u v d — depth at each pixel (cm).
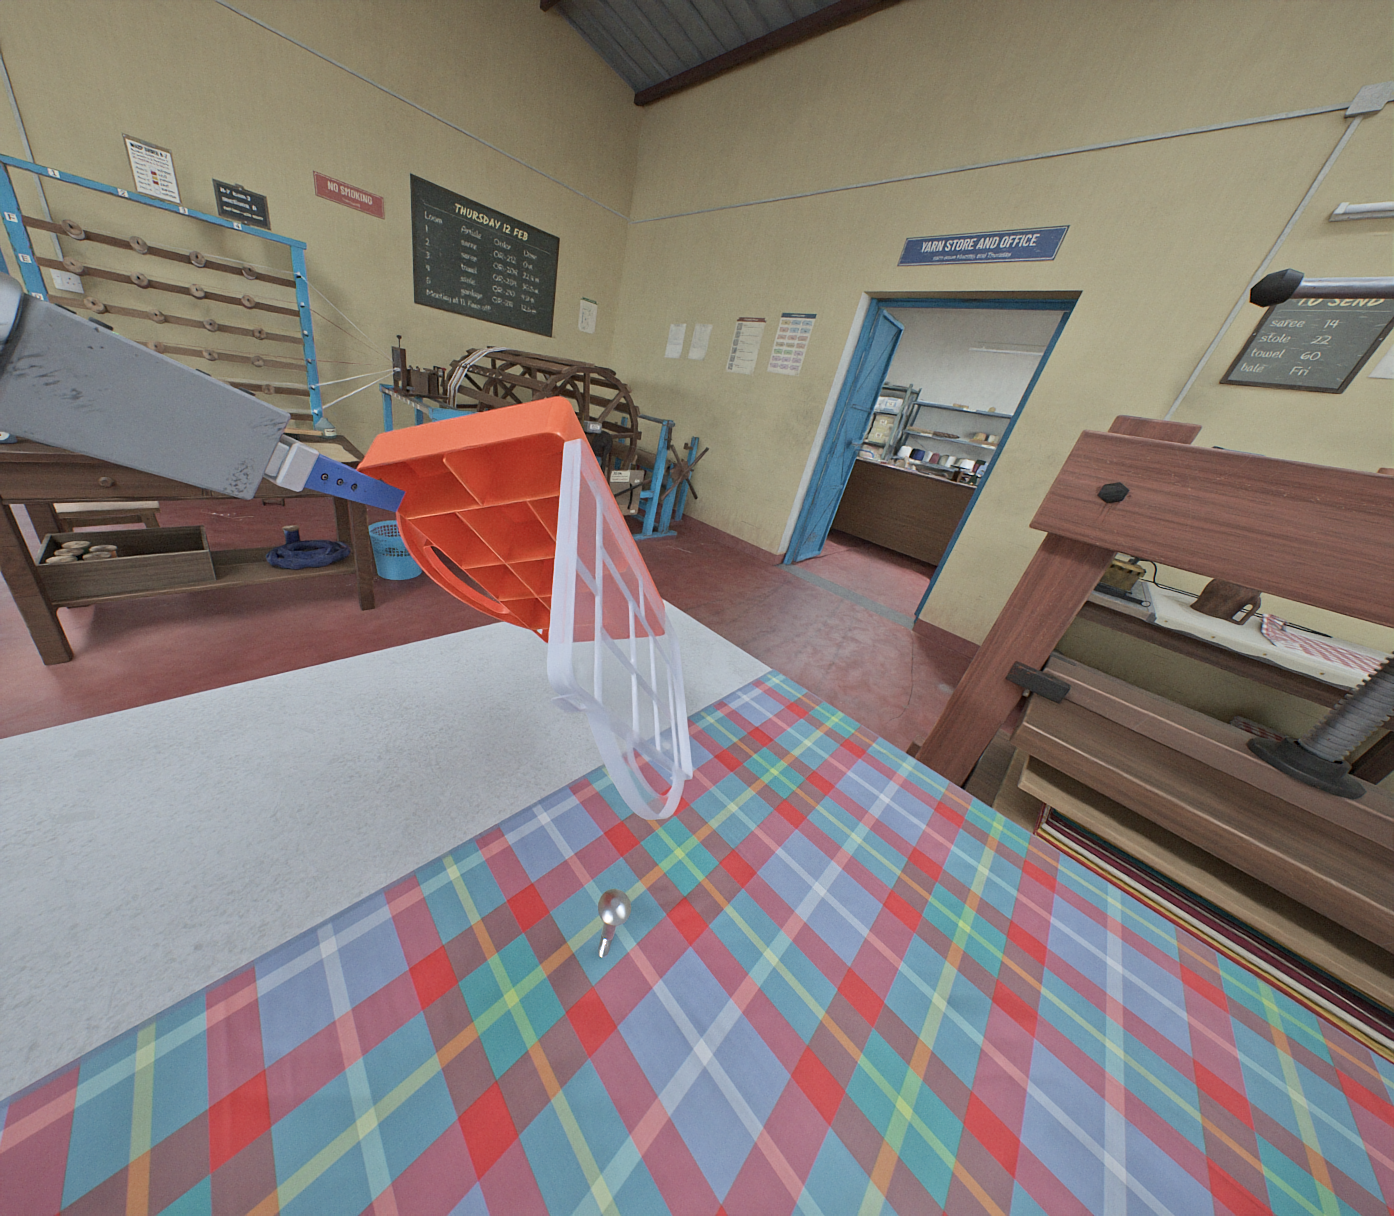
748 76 323.4
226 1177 22.6
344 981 30.1
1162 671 218.6
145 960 29.4
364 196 300.8
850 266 293.2
